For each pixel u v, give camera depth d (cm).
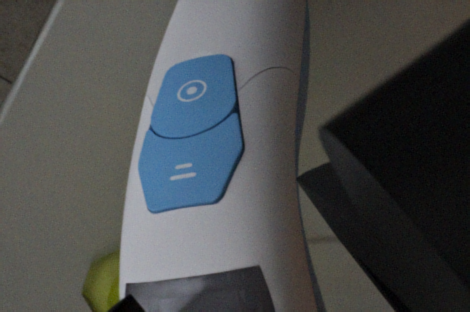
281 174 13.7
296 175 14.6
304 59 17.6
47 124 26.2
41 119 26.2
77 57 24.9
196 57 15.6
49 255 29.0
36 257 29.1
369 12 23.0
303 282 13.3
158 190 13.3
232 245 12.5
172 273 12.6
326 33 23.5
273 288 12.4
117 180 27.0
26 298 30.1
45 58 25.1
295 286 12.9
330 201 5.6
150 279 12.7
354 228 5.0
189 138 13.7
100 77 25.1
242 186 13.1
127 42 24.4
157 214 13.1
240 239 12.6
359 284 27.9
